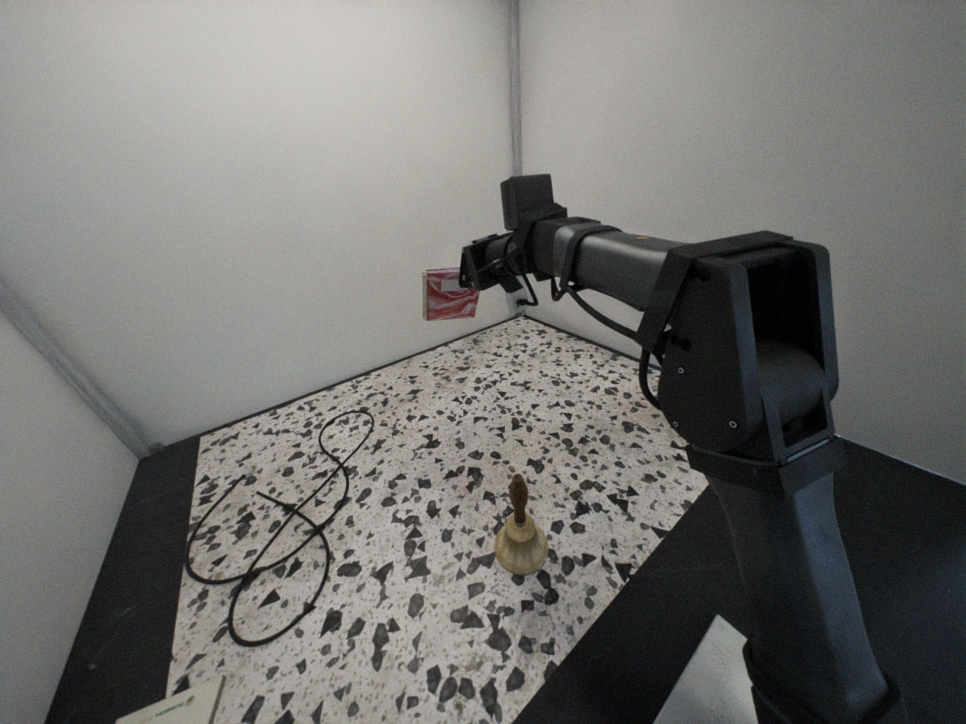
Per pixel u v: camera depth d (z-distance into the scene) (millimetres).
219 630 416
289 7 612
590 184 856
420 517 534
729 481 208
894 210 479
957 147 422
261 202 688
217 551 509
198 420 762
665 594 415
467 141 909
